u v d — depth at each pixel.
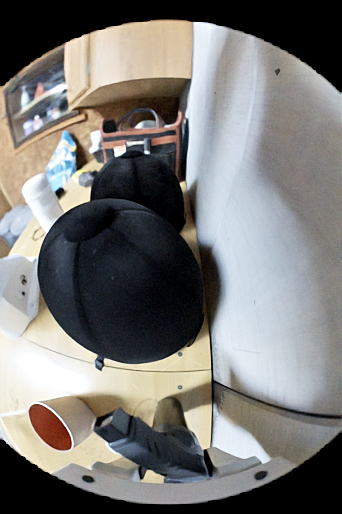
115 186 0.217
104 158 0.426
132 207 0.118
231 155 0.126
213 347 0.194
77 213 0.090
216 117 0.137
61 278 0.082
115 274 0.084
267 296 0.087
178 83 0.274
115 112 0.591
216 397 0.141
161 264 0.097
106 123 0.346
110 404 0.137
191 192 0.407
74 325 0.087
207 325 0.218
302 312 0.052
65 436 0.063
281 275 0.074
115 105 0.544
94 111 0.549
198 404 0.143
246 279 0.120
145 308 0.089
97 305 0.082
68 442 0.053
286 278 0.069
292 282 0.063
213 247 0.227
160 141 0.375
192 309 0.120
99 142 0.611
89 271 0.081
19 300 0.183
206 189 0.245
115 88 0.272
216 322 0.194
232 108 0.090
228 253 0.163
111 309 0.083
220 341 0.170
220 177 0.170
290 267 0.066
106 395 0.146
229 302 0.155
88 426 0.087
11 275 0.174
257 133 0.071
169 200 0.250
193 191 0.374
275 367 0.062
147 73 0.172
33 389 0.117
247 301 0.116
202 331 0.212
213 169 0.194
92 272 0.082
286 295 0.068
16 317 0.165
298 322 0.054
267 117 0.052
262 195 0.088
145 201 0.233
